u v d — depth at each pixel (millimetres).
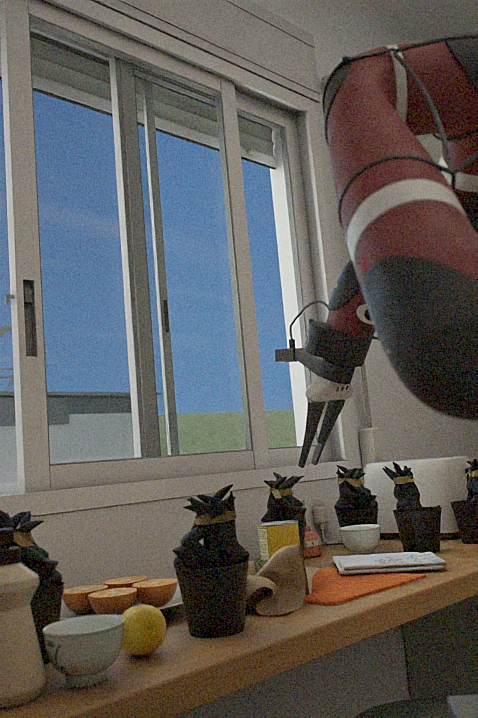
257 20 1954
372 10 2432
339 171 689
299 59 2062
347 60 785
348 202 649
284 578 1095
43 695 743
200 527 950
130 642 842
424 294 518
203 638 926
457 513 1581
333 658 1748
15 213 1357
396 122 688
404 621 1067
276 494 1494
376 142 662
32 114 1421
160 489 1465
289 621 979
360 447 1963
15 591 730
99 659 754
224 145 1811
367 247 595
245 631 944
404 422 2142
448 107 792
